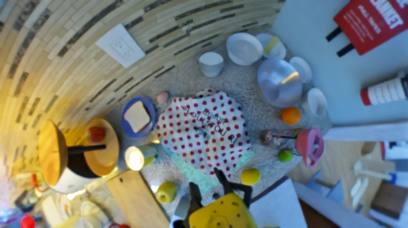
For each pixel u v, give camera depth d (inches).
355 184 44.26
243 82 16.38
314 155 6.24
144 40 9.46
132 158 11.14
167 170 14.71
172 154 14.87
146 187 13.81
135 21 7.06
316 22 9.91
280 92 15.94
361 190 42.78
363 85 7.94
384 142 45.69
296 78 13.23
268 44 15.58
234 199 5.70
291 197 15.00
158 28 9.12
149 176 14.55
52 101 6.23
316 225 23.47
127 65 10.65
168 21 8.98
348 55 8.34
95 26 5.08
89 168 12.46
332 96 13.75
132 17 6.57
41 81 4.09
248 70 16.66
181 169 14.61
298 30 13.40
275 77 15.84
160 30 9.48
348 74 9.55
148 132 14.69
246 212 4.93
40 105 5.10
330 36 8.97
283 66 13.83
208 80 16.41
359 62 7.30
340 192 31.04
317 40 11.53
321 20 9.08
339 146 49.45
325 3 7.04
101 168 13.13
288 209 14.68
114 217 13.23
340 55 9.08
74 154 10.84
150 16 7.46
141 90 16.27
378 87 5.34
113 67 9.73
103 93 11.66
